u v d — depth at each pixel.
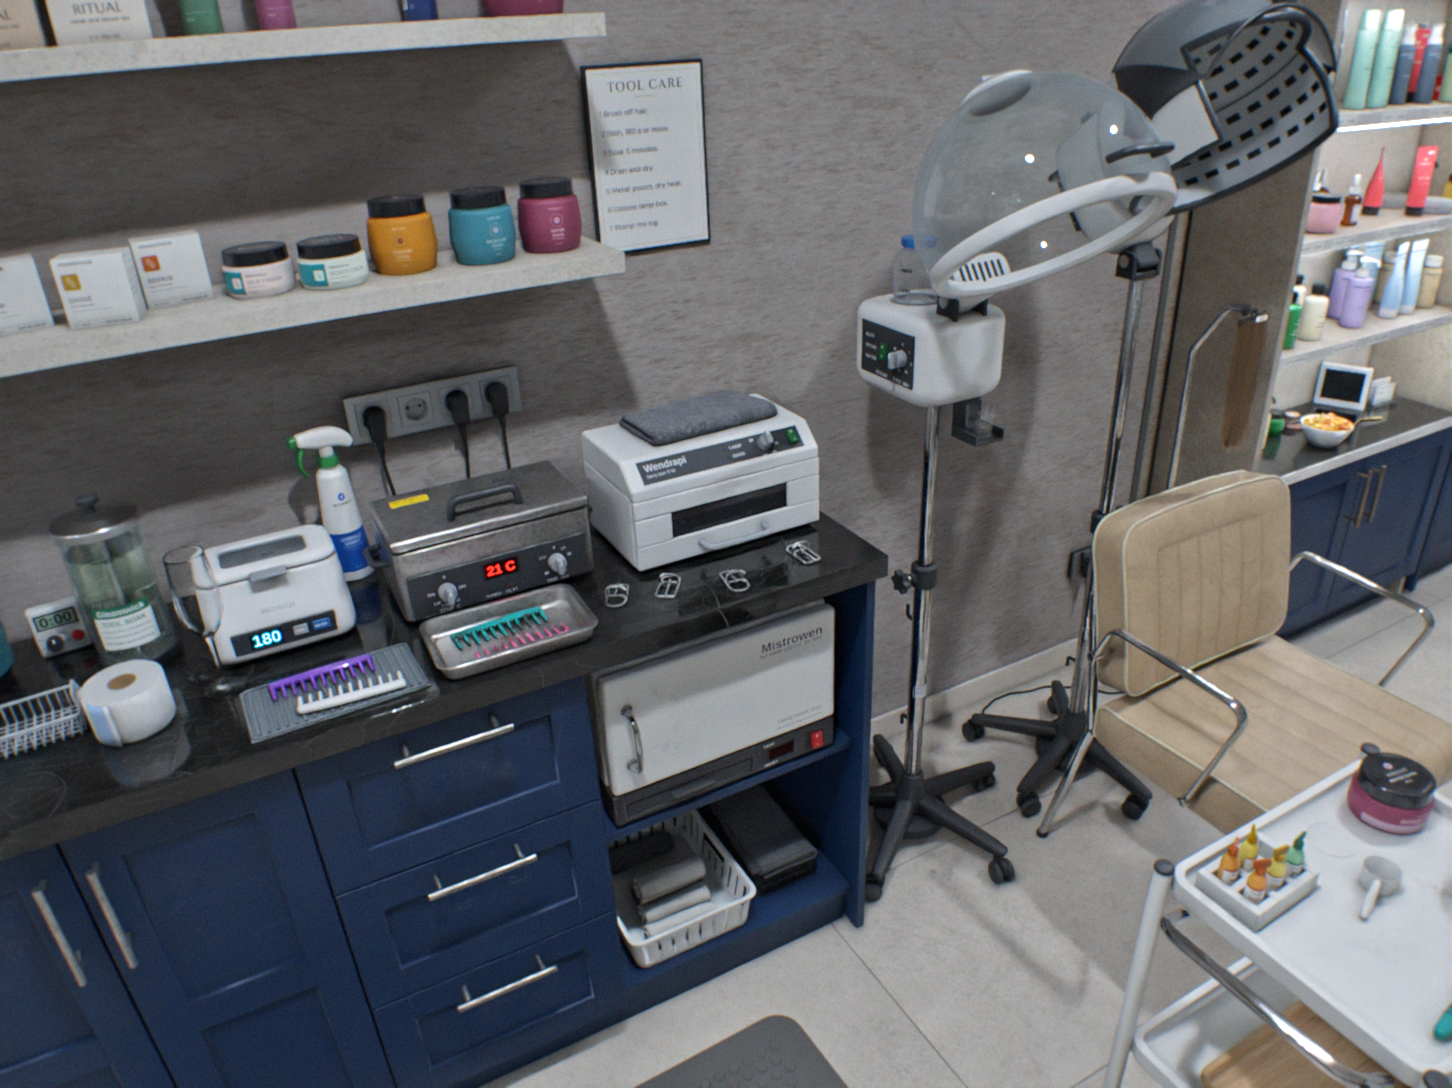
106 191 1.396
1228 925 1.123
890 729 2.656
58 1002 1.310
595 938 1.738
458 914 1.580
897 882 2.222
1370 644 2.946
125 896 1.292
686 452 1.645
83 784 1.237
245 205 1.489
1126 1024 1.312
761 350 2.024
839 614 1.827
